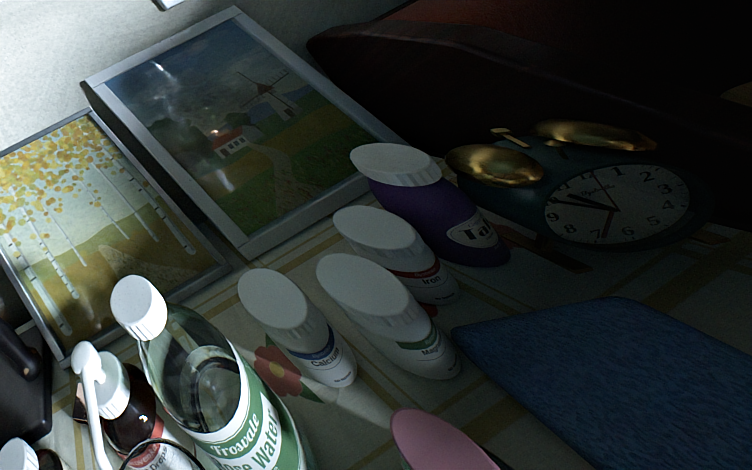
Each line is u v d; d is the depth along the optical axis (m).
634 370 0.135
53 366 0.284
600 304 0.157
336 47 0.344
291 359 0.196
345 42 0.330
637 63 0.269
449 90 0.276
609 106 0.200
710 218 0.183
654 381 0.131
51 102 0.375
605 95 0.199
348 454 0.163
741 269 0.161
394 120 0.350
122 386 0.184
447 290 0.197
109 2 0.382
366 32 0.305
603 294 0.174
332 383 0.185
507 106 0.248
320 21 0.411
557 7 0.268
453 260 0.217
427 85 0.290
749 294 0.153
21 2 0.371
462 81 0.262
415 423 0.125
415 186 0.209
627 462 0.118
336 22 0.414
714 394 0.122
